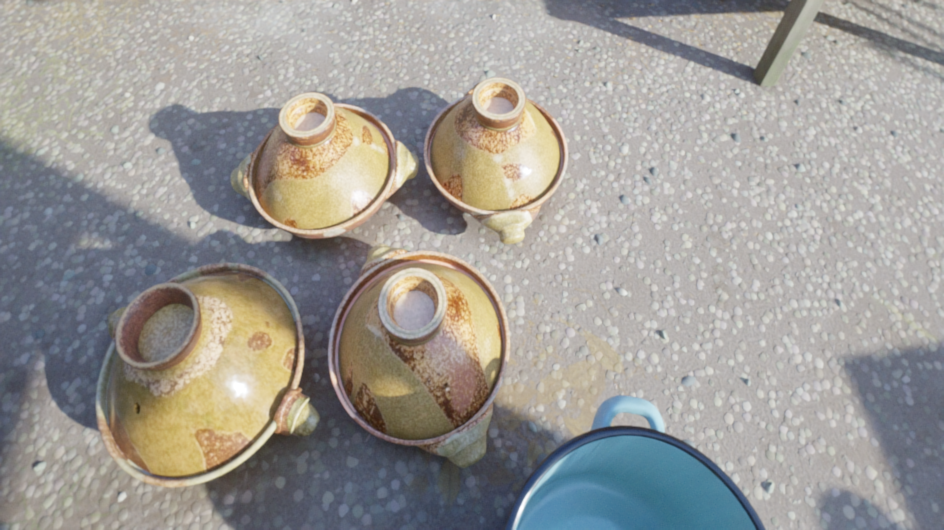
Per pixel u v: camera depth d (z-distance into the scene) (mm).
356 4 1135
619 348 739
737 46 1098
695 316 768
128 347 530
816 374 725
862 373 727
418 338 550
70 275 773
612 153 928
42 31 1074
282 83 1000
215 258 797
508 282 789
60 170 879
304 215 734
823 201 887
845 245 841
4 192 852
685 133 959
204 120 946
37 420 663
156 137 923
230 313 591
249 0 1137
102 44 1053
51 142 912
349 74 1017
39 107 957
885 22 1168
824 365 733
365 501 629
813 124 984
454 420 603
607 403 538
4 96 971
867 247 840
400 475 645
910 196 899
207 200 853
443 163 785
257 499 626
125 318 538
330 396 693
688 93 1016
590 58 1060
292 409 596
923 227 865
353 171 742
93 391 686
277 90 990
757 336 754
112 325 646
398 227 835
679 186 894
